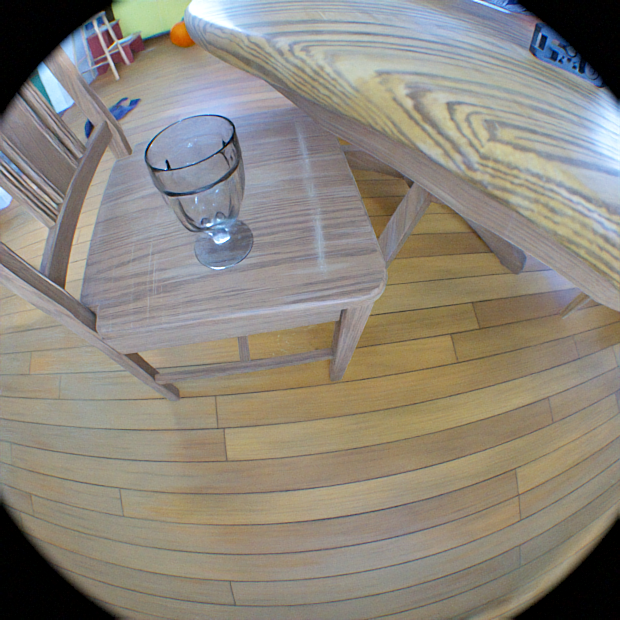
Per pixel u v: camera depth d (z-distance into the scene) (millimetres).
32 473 639
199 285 392
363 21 142
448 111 95
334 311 437
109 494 653
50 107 288
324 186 460
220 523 649
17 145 238
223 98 1368
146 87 1528
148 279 396
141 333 381
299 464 719
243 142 509
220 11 168
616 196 81
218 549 617
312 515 665
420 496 680
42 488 624
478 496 668
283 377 809
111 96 1539
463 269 944
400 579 581
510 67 126
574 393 769
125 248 418
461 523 640
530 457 700
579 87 140
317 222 431
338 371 716
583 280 172
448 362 823
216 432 747
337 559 614
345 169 477
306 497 685
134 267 404
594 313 884
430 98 97
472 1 297
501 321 872
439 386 797
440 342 847
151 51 1920
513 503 648
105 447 710
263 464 718
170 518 644
